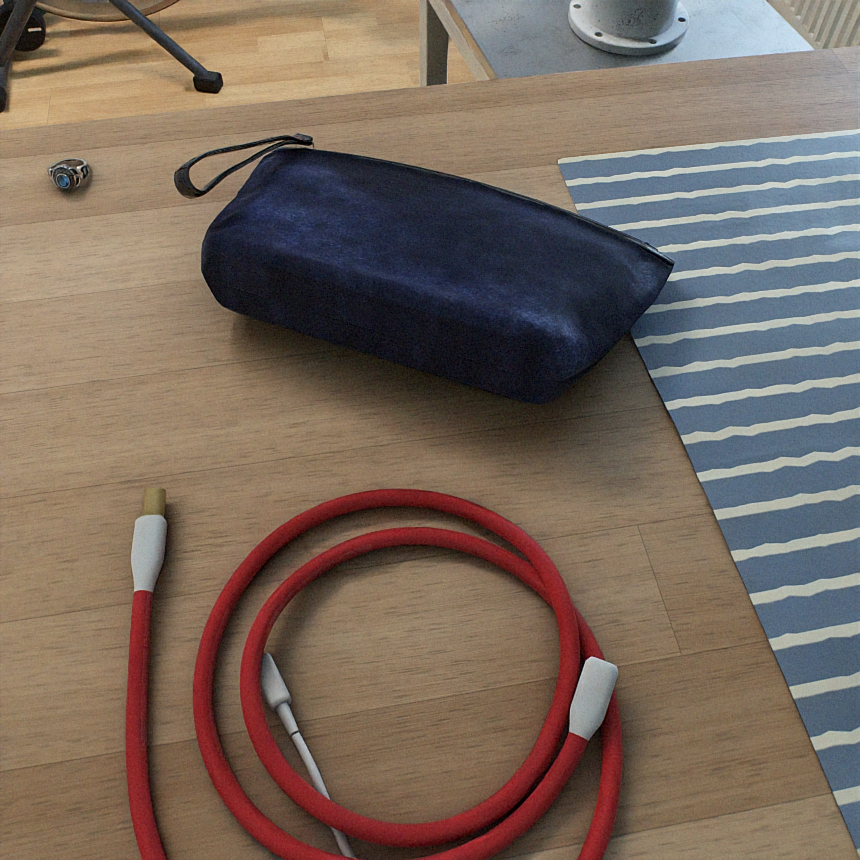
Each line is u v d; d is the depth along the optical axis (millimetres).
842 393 433
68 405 427
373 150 537
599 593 373
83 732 339
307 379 437
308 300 416
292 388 434
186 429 419
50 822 320
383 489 393
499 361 396
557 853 316
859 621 366
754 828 321
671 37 880
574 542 387
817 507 396
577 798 327
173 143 540
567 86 576
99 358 443
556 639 362
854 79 584
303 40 2091
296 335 453
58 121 1911
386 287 396
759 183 522
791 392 433
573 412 427
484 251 424
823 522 392
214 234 420
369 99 566
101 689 348
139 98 1959
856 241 495
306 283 409
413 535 379
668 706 346
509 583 376
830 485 402
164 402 428
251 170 526
